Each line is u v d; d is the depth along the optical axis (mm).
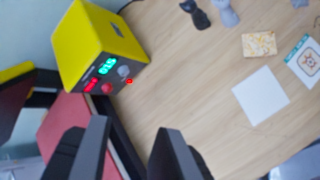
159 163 57
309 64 335
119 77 503
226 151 424
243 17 420
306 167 751
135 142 560
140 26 578
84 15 416
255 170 383
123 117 590
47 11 479
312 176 725
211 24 462
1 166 744
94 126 52
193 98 476
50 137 585
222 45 445
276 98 370
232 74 430
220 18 450
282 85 368
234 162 411
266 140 378
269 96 378
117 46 427
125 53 440
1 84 307
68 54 434
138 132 557
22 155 1128
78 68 407
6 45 469
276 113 371
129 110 579
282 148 357
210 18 464
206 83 461
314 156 736
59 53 459
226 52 439
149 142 535
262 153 379
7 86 318
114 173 420
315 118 322
